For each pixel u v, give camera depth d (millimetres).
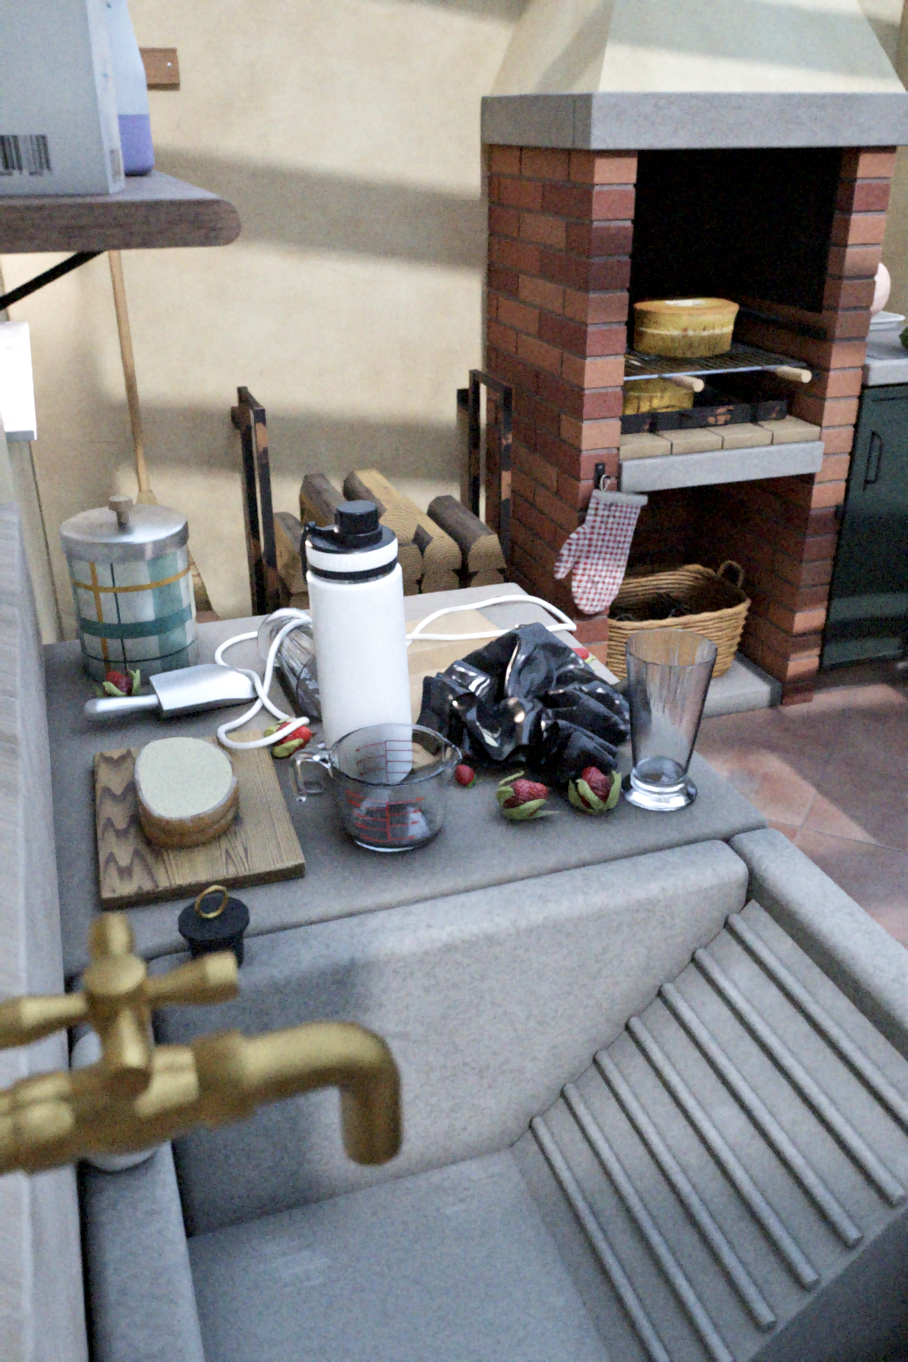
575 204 2299
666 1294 768
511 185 2586
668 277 2883
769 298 2734
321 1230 861
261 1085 312
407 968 812
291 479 2867
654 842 914
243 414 2666
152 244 589
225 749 1016
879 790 2582
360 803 872
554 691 1030
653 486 2517
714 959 889
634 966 886
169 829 869
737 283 2850
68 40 573
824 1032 786
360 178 2619
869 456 2691
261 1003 783
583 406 2405
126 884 839
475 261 2785
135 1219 603
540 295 2526
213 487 2812
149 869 856
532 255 2534
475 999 846
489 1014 857
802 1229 729
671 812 950
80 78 581
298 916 832
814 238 2540
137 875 849
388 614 916
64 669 1198
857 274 2481
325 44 2480
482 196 2725
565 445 2522
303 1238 855
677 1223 790
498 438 2899
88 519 1152
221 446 2775
